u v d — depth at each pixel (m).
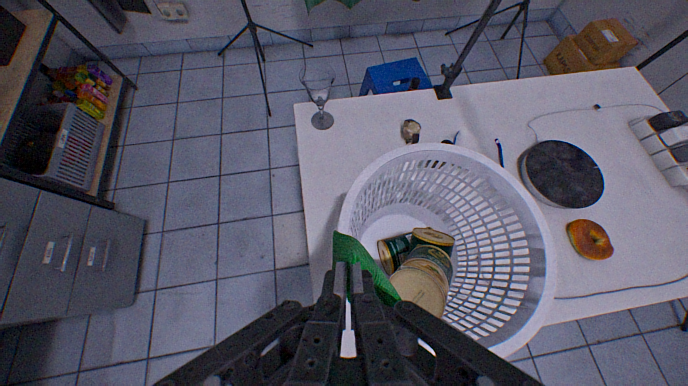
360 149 0.682
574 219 0.624
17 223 0.748
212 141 1.522
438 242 0.419
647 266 0.585
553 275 0.311
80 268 0.911
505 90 0.776
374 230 0.595
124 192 1.384
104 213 1.039
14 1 1.348
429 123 0.721
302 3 1.609
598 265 0.583
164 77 1.699
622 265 0.584
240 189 1.410
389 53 1.844
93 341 1.118
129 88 1.655
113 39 1.628
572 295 0.556
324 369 0.074
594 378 1.119
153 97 1.633
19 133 1.244
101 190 1.293
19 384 1.053
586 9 1.752
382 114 0.729
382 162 0.365
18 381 1.057
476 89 0.775
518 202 0.358
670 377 1.128
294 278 1.241
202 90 1.666
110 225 1.059
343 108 0.733
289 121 1.592
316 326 0.091
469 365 0.081
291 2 1.593
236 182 1.425
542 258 0.324
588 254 0.572
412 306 0.108
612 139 0.718
